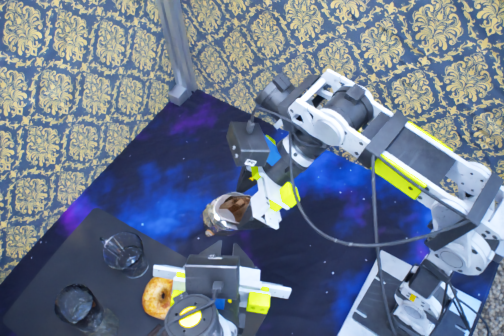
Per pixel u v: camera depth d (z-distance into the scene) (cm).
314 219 108.3
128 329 94.8
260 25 98.6
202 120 125.3
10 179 90.9
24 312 96.8
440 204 55.2
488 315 176.8
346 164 116.6
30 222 101.6
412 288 74.9
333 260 102.6
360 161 60.2
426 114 91.6
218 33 108.3
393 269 99.4
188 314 52.0
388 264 100.0
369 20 82.5
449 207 53.5
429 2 73.4
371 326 91.9
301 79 104.2
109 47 99.3
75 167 107.0
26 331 94.5
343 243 55.3
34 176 96.6
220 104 128.3
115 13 96.3
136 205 111.2
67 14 85.3
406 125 59.7
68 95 95.1
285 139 70.8
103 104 105.8
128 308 97.2
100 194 113.1
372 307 94.0
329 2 84.4
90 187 114.3
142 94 117.0
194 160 118.1
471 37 73.8
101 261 103.1
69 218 109.6
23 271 102.4
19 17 76.0
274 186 70.9
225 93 125.4
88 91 99.7
